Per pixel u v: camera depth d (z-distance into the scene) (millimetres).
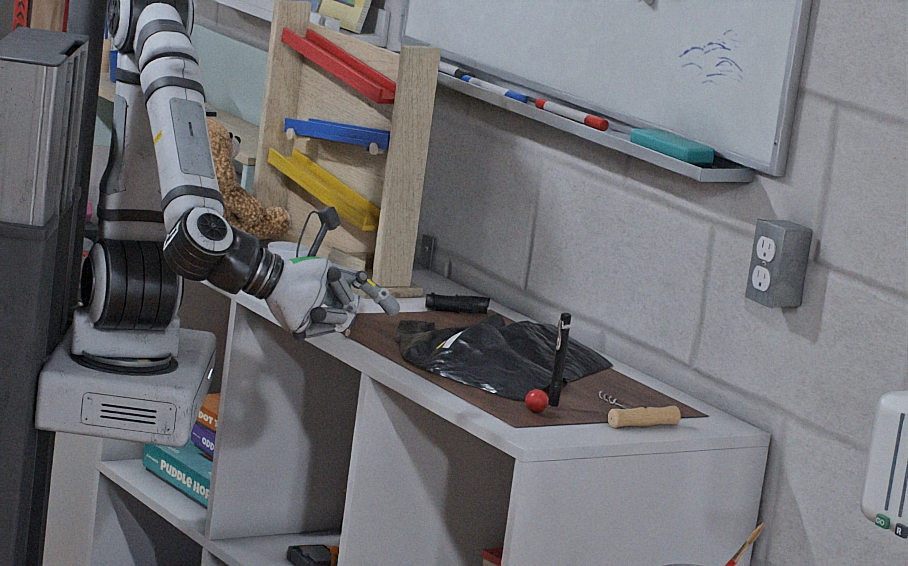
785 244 3377
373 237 4016
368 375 3549
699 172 3446
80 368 3518
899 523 2632
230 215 4087
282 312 3284
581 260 3813
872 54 3300
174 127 3332
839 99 3352
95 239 5001
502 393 3468
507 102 3804
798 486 3430
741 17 3485
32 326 3427
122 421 3488
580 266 3815
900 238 3265
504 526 3745
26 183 3401
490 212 4002
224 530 3939
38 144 3390
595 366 3656
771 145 3440
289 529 4002
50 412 3488
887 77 3279
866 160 3313
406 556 3665
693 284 3602
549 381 3507
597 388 3569
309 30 4147
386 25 4225
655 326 3673
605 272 3766
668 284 3647
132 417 3486
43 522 3750
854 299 3336
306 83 4172
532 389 3484
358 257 4002
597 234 3780
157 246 3542
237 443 3912
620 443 3333
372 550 3631
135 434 3493
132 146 3513
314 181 4060
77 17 3645
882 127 3288
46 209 3422
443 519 3683
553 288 3871
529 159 3915
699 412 3517
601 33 3738
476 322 3838
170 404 3481
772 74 3435
